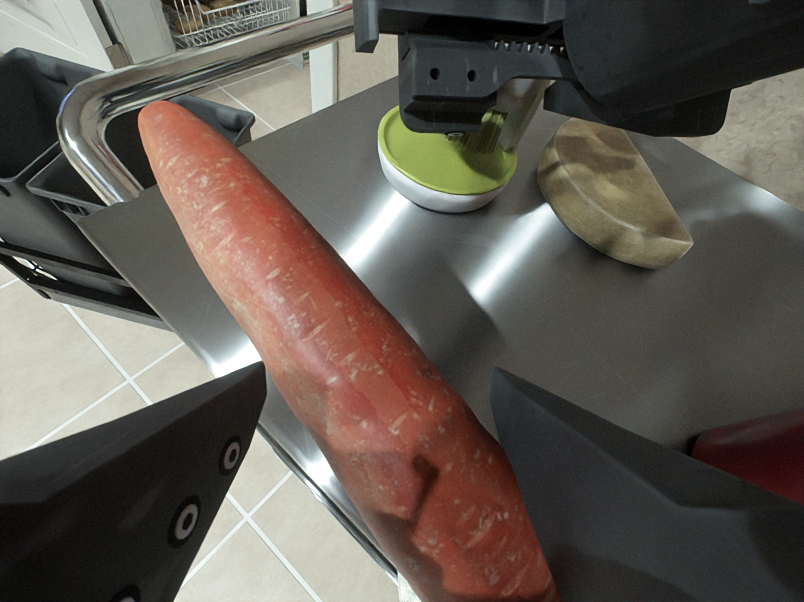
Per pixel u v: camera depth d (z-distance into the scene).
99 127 0.212
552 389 0.191
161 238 0.198
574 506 0.063
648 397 0.198
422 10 0.099
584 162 0.249
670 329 0.224
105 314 1.030
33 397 0.899
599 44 0.098
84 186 0.717
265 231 0.079
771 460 0.146
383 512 0.075
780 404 0.210
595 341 0.211
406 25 0.106
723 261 0.265
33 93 0.836
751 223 0.294
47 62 0.794
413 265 0.217
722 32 0.076
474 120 0.129
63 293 0.962
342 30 0.305
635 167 0.253
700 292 0.245
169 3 1.494
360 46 0.102
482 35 0.115
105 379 0.946
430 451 0.075
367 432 0.075
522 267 0.230
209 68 0.245
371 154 0.261
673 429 0.191
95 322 1.015
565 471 0.065
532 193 0.268
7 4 1.232
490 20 0.112
